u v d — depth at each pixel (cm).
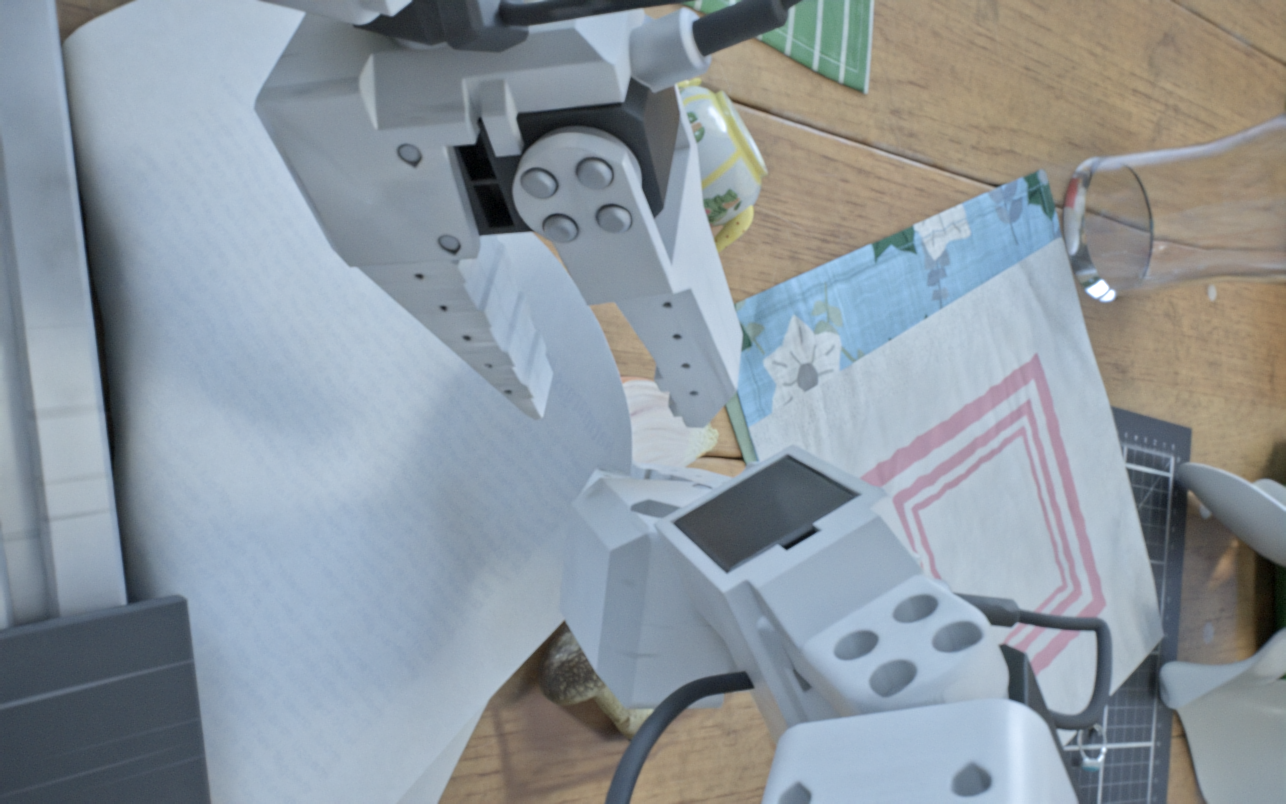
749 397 42.6
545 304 32.7
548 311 32.6
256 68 31.0
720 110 36.1
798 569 15.9
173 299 27.6
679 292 20.7
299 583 29.0
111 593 25.7
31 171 24.8
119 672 25.2
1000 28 52.7
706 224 22.2
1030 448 52.9
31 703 24.1
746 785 42.6
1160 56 61.4
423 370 32.4
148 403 27.2
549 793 37.4
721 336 22.5
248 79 30.7
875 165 47.4
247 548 28.3
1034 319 53.6
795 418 44.0
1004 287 52.2
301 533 29.3
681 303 21.0
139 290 27.3
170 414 27.4
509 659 31.5
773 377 43.4
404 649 30.4
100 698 24.9
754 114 43.3
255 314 29.3
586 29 17.0
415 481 31.7
